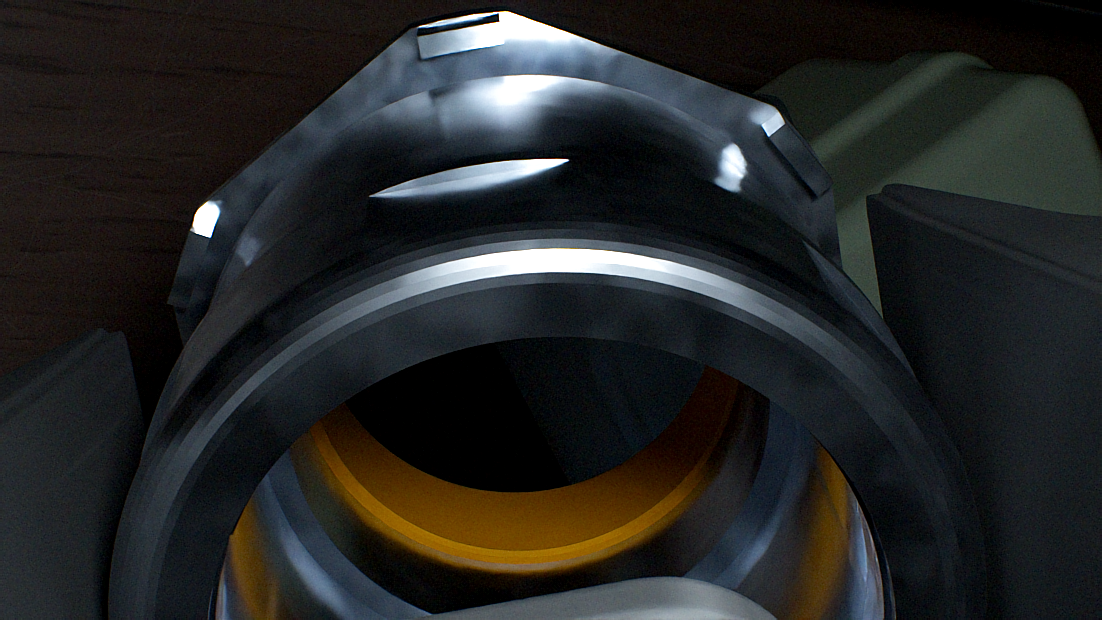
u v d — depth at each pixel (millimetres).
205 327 116
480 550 161
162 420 119
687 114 142
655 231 105
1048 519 103
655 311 105
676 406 277
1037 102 291
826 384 107
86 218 297
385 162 126
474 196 112
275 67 308
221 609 116
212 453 106
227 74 305
